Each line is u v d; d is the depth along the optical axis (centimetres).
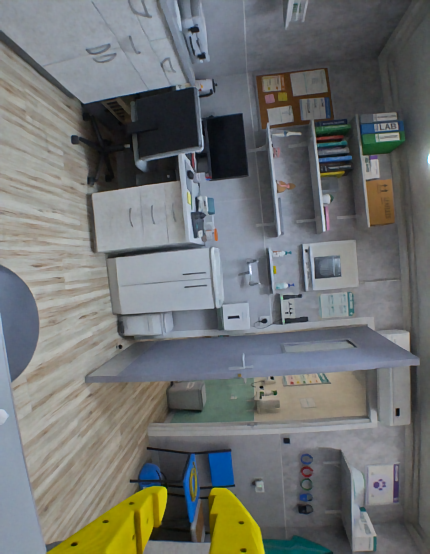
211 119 238.1
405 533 247.4
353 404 327.2
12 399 33.1
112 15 124.4
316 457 264.3
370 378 253.1
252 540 6.7
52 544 77.2
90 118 211.0
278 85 245.2
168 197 202.0
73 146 197.6
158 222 203.9
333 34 206.5
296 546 245.0
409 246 236.6
